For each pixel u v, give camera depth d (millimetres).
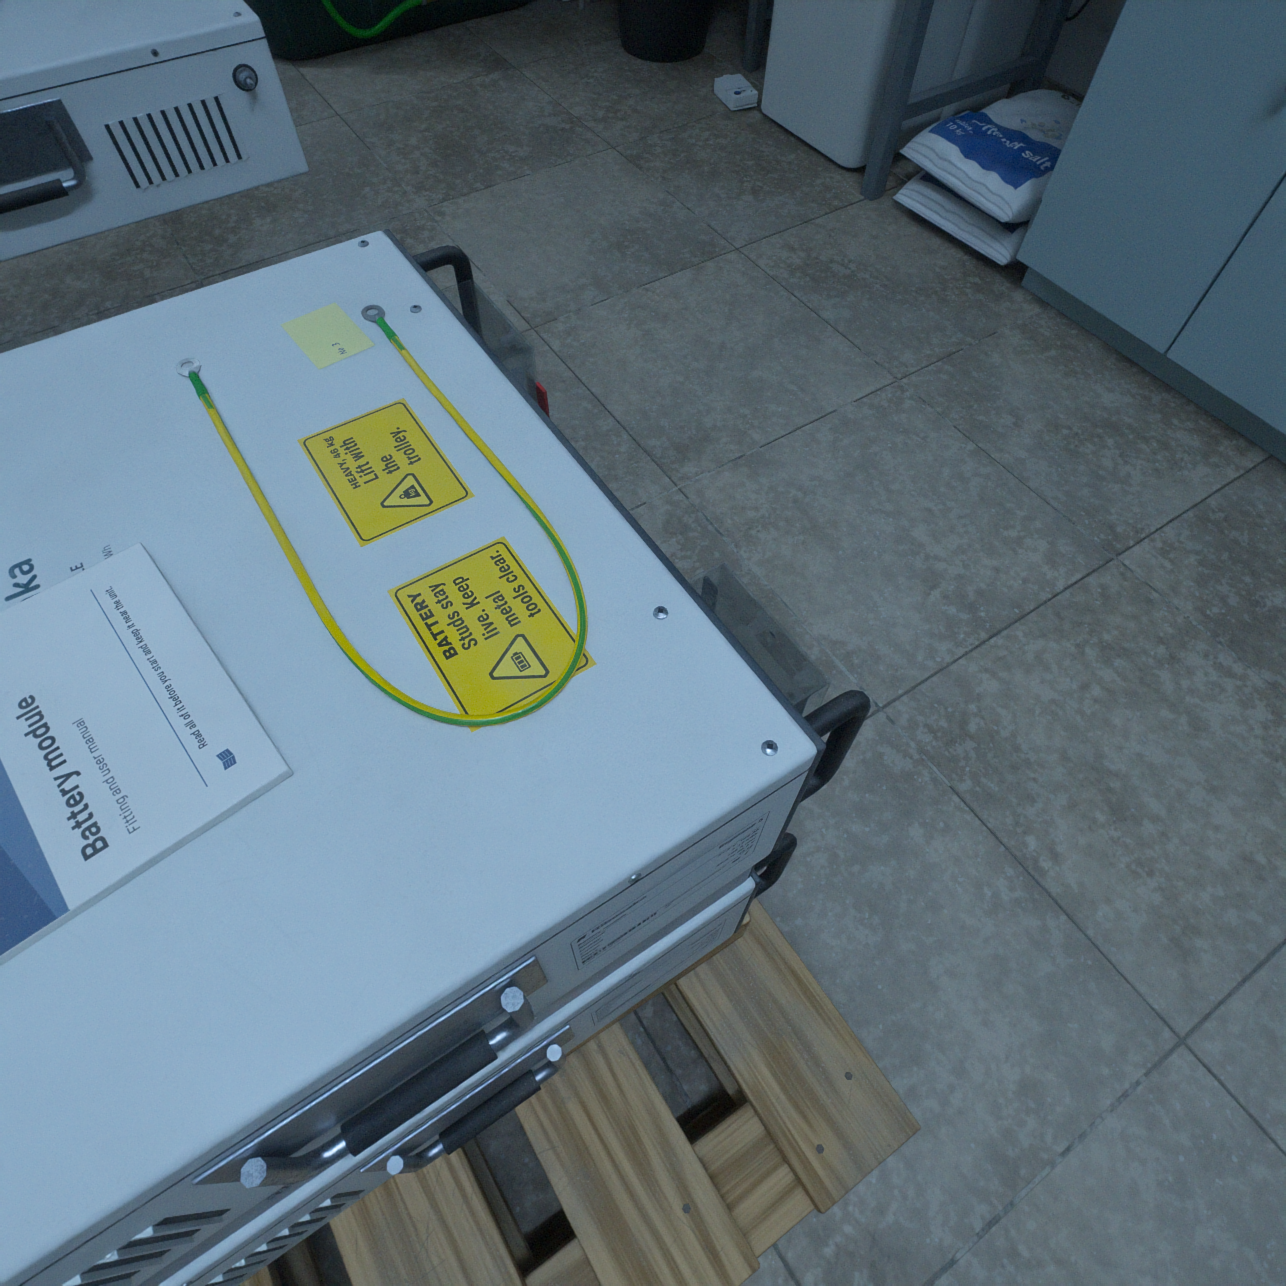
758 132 1792
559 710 334
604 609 362
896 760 977
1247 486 1227
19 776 310
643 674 344
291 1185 387
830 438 1274
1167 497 1213
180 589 365
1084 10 1621
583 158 1725
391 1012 272
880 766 972
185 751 316
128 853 294
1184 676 1045
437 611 360
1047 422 1299
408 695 337
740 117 1828
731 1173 585
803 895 888
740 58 1988
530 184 1667
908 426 1290
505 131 1783
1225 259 1145
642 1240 549
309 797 312
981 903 886
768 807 349
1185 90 1091
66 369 445
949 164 1473
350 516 389
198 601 362
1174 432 1289
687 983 638
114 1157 249
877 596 1109
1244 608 1104
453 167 1700
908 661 1053
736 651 352
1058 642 1071
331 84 1894
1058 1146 764
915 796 952
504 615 359
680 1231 552
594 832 306
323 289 486
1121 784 963
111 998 273
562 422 1288
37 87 661
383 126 1790
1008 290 1488
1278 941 867
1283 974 849
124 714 324
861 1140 582
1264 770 975
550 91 1886
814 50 1613
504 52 1993
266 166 794
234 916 288
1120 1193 745
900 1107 593
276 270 496
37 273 1486
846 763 974
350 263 501
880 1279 709
